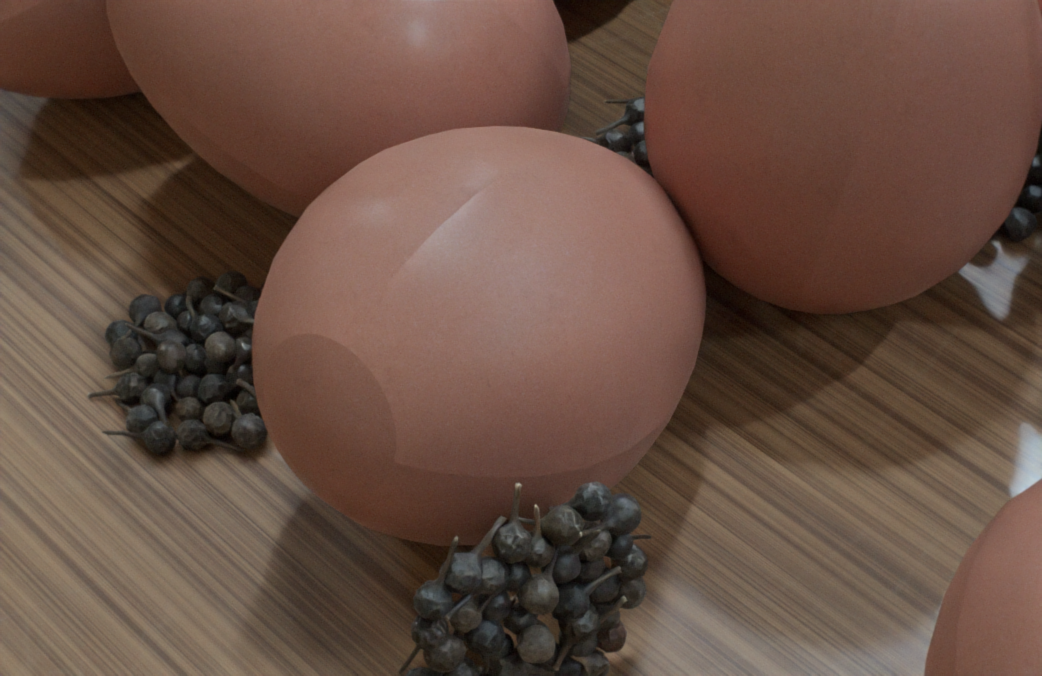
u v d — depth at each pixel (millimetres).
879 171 312
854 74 306
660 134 332
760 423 349
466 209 304
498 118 358
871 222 317
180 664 332
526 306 300
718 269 342
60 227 401
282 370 306
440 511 307
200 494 354
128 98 422
